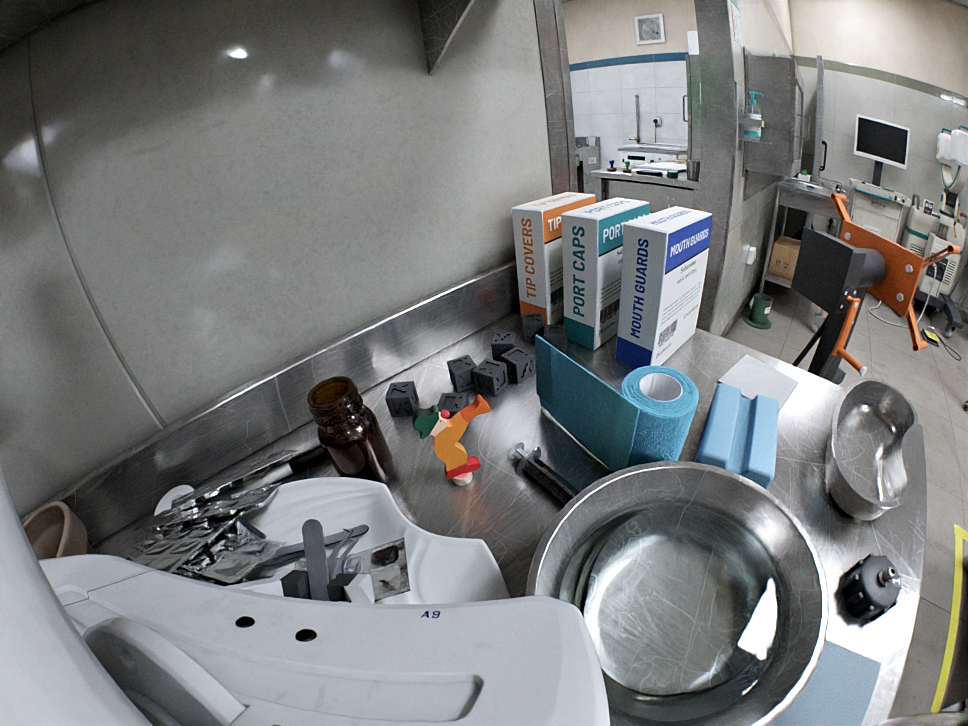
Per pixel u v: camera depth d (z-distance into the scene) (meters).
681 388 0.217
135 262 0.202
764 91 0.920
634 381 0.230
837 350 0.624
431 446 0.308
